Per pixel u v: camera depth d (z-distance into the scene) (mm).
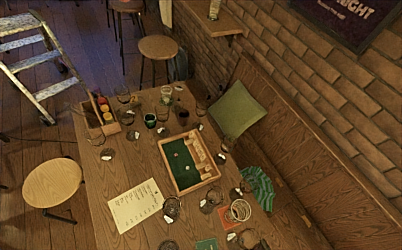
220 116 1448
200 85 2289
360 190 918
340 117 941
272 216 1170
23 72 2020
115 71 2268
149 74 2340
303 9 924
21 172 1464
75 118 993
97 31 2656
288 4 973
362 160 914
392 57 704
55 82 2017
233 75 1512
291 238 1116
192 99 1218
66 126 1749
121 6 1721
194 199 862
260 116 1313
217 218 833
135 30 2833
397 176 809
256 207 891
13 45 1510
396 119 754
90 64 2262
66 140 1673
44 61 1478
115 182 845
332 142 1016
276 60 1176
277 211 1198
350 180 947
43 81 1997
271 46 1176
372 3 698
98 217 757
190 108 1172
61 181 1076
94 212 764
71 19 2711
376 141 836
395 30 678
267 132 1350
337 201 1032
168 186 875
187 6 1396
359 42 770
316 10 874
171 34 2598
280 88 1207
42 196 1017
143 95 1166
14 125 1668
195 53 2145
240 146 1430
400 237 827
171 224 788
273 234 1111
